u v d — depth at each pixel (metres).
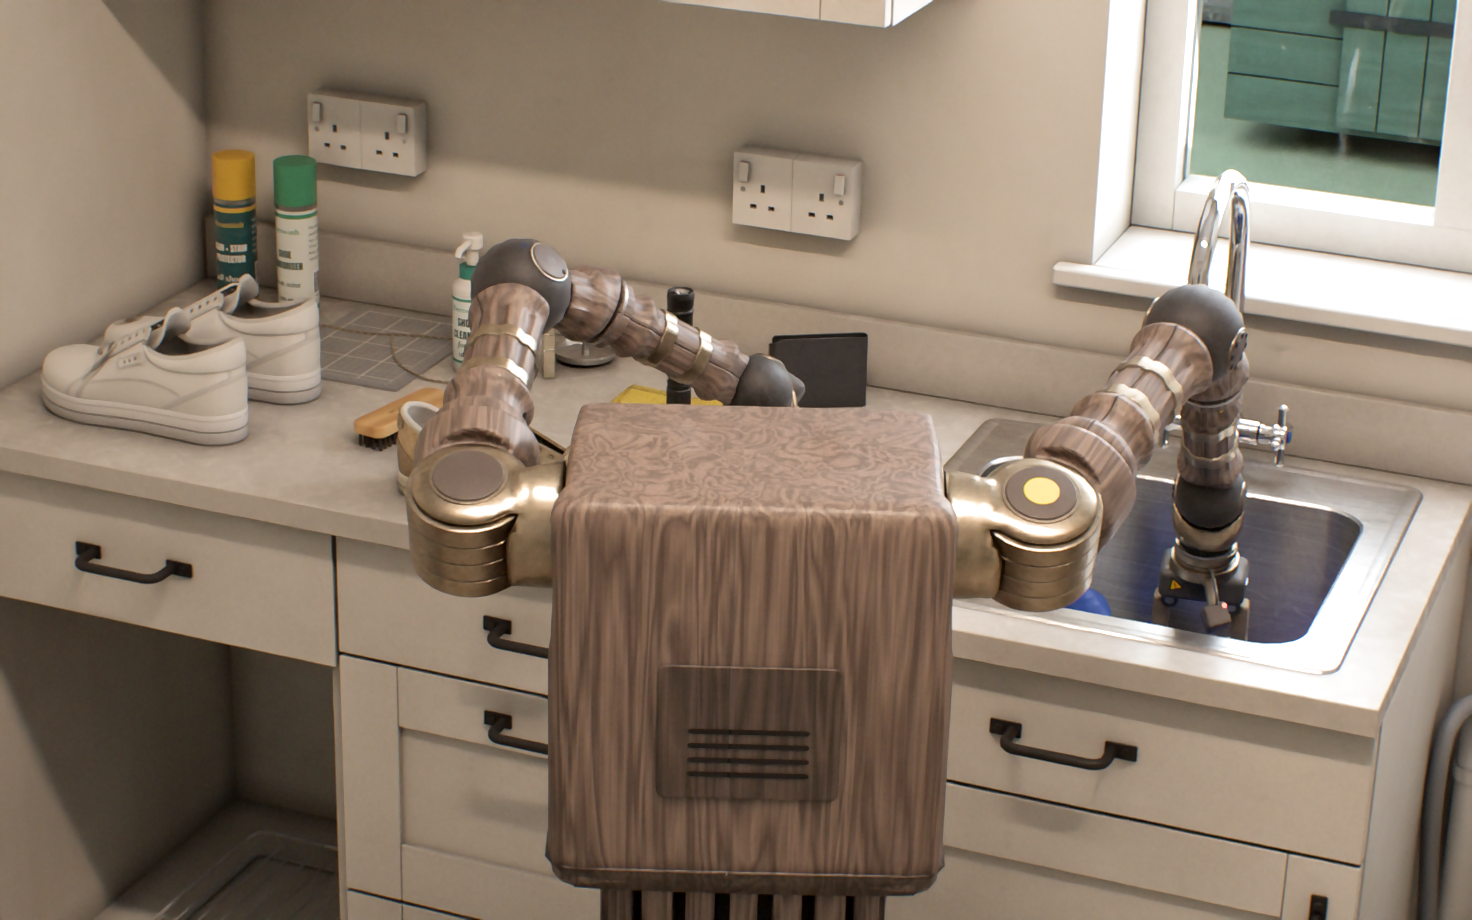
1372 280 3.270
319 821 3.931
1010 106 3.269
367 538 3.048
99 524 3.203
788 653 2.376
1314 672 2.753
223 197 3.553
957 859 2.942
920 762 2.413
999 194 3.309
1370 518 3.096
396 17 3.524
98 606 3.242
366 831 3.206
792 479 2.383
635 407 2.524
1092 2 3.192
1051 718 2.839
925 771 2.416
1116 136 3.306
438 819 3.172
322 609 3.127
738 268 3.465
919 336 3.383
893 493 2.362
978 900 2.949
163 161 3.600
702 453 2.430
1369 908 2.876
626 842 2.442
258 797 3.974
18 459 3.189
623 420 2.487
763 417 2.509
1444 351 3.175
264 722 3.926
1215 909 2.850
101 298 3.521
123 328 3.367
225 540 3.145
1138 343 2.657
